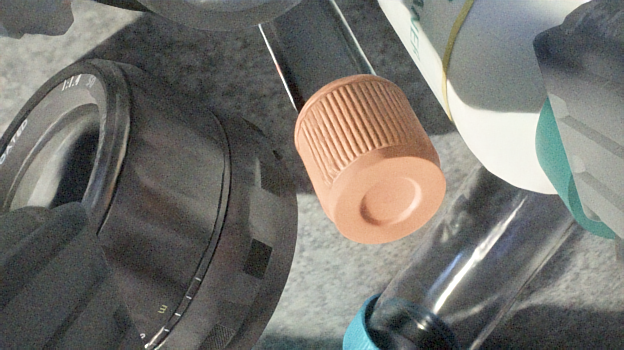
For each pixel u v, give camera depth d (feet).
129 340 0.237
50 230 0.218
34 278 0.197
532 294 0.953
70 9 0.516
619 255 0.410
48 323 0.201
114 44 0.609
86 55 0.608
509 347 1.011
